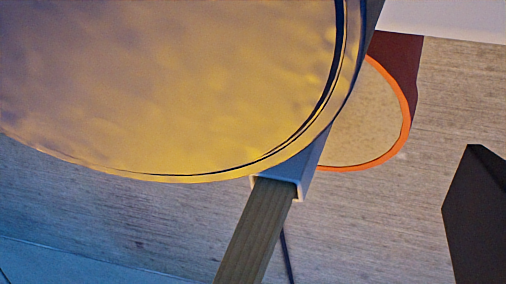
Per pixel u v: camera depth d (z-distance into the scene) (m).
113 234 2.044
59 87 0.137
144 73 0.126
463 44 1.206
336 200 1.613
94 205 1.962
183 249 1.980
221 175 0.142
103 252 2.141
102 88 0.133
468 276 0.082
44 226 2.141
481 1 0.217
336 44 0.108
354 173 1.528
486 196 0.078
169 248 2.001
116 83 0.131
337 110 0.119
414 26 0.232
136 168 0.148
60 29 0.125
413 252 1.661
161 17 0.115
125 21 0.118
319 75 0.113
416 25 0.231
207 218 1.832
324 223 1.689
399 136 0.912
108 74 0.129
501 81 1.236
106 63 0.127
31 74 0.137
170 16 0.114
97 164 0.151
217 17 0.111
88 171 1.850
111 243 2.085
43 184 1.968
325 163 0.994
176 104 0.129
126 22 0.119
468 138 1.354
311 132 0.125
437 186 1.476
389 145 0.929
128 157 0.146
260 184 0.845
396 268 1.727
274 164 0.134
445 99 1.304
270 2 0.106
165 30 0.117
